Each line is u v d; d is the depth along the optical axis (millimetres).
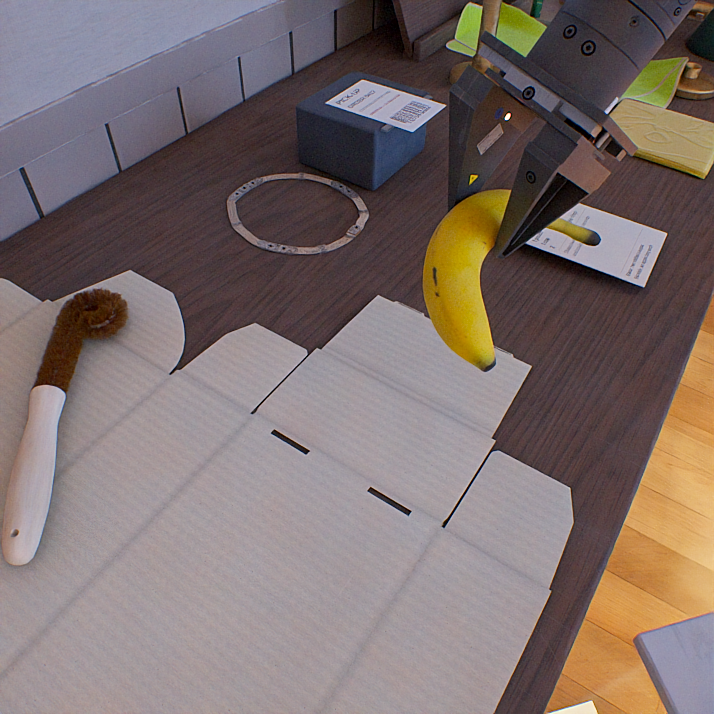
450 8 995
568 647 368
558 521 421
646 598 1242
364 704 342
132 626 368
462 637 368
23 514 389
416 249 624
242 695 344
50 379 471
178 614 374
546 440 470
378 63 932
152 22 667
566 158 338
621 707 1103
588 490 441
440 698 345
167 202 673
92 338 519
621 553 1308
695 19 1106
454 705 342
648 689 1124
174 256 610
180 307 561
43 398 453
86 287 578
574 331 549
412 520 420
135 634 365
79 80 624
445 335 378
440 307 376
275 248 617
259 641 364
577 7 335
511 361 520
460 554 404
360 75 729
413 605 381
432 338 536
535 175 354
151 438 461
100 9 608
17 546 378
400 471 446
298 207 670
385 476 443
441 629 371
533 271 605
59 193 664
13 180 612
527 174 359
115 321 519
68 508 420
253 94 859
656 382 511
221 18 747
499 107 384
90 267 597
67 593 381
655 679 359
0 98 563
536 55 353
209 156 740
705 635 372
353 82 715
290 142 765
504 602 383
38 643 360
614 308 571
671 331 552
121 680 347
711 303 1853
